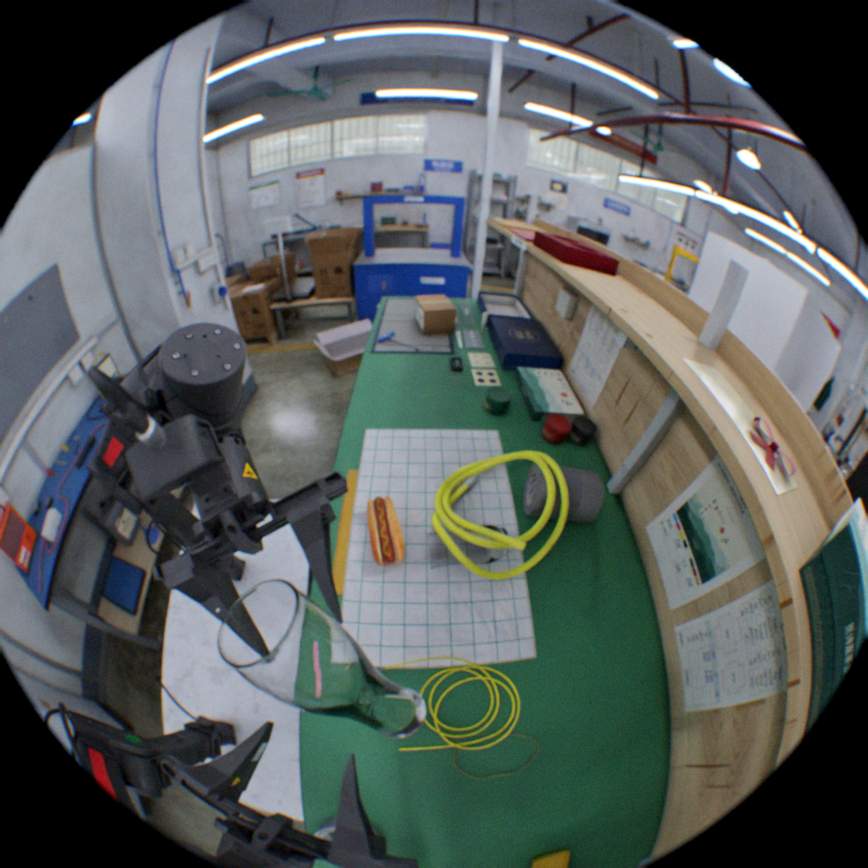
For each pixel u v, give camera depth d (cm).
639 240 367.8
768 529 12.7
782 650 11.1
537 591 52.0
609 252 63.2
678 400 44.2
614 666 39.5
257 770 25.1
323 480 20.7
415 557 56.6
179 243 97.8
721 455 19.7
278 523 18.8
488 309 139.3
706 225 306.6
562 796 20.8
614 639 43.5
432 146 296.9
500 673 41.0
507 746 31.0
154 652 79.3
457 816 20.1
